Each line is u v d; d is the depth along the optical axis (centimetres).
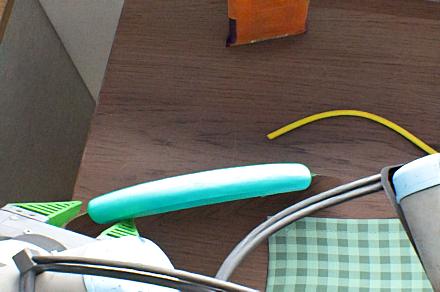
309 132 92.4
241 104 93.5
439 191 48.8
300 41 95.4
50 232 69.8
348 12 96.3
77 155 147.0
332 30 95.7
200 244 89.3
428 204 49.2
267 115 93.1
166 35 96.0
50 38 118.8
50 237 67.0
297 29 90.4
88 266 48.8
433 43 95.0
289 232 89.3
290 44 95.4
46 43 117.5
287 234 89.3
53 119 128.3
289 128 92.0
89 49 127.1
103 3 109.6
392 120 92.6
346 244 88.9
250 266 88.5
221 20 96.4
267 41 95.5
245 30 87.6
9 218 70.4
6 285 52.4
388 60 94.6
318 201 54.2
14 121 110.5
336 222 89.5
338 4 96.6
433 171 49.1
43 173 128.4
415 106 93.0
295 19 87.0
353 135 92.2
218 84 94.2
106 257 50.7
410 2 96.5
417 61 94.5
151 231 89.8
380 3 96.5
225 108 93.4
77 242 69.3
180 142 92.4
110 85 94.5
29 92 114.4
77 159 147.5
